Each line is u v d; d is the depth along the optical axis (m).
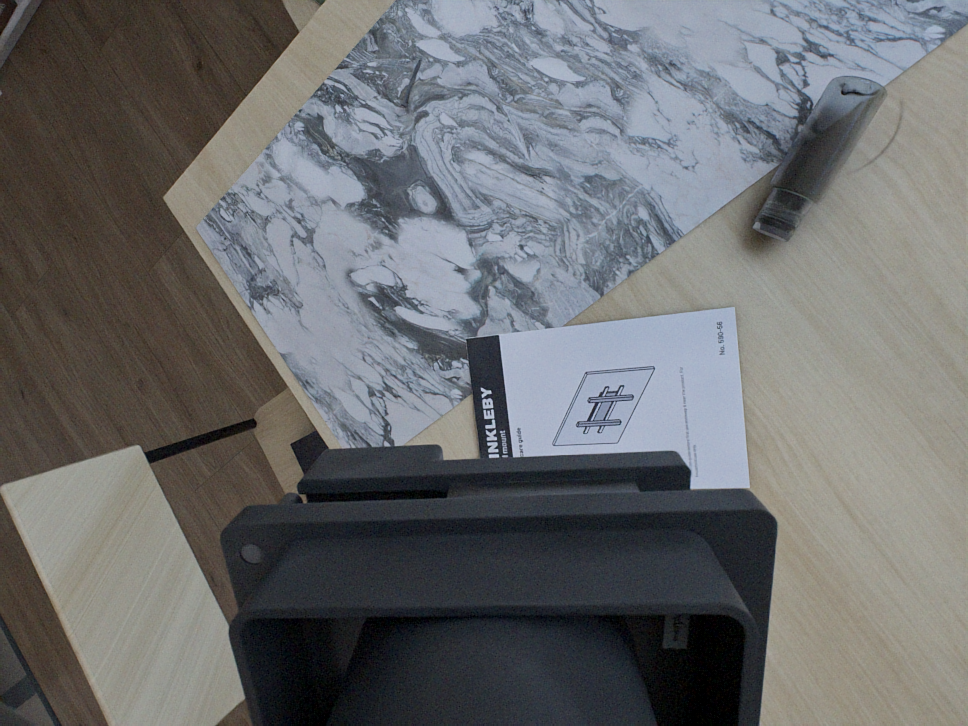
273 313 0.499
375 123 0.446
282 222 0.486
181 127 1.439
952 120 0.323
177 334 1.517
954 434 0.338
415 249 0.445
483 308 0.431
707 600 0.073
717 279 0.374
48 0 1.553
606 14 0.379
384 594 0.080
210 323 1.474
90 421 1.671
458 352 0.442
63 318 1.665
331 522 0.095
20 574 1.865
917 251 0.335
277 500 1.458
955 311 0.331
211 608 0.673
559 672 0.070
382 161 0.447
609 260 0.395
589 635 0.079
